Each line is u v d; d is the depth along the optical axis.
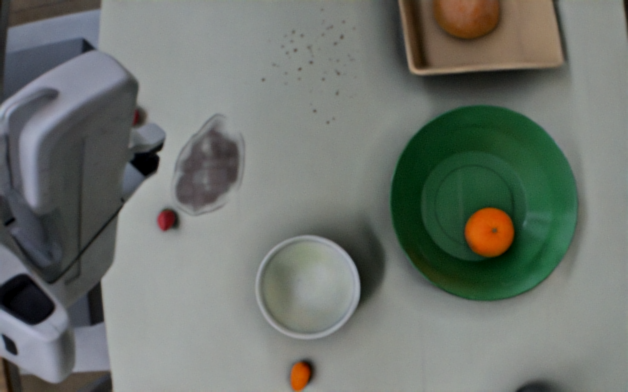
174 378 0.652
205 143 0.623
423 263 0.626
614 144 0.701
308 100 0.635
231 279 0.649
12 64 0.983
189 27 0.600
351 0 0.626
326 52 0.631
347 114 0.645
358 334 0.681
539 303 0.712
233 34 0.610
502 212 0.642
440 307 0.692
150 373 0.646
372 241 0.669
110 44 0.585
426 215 0.664
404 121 0.656
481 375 0.712
